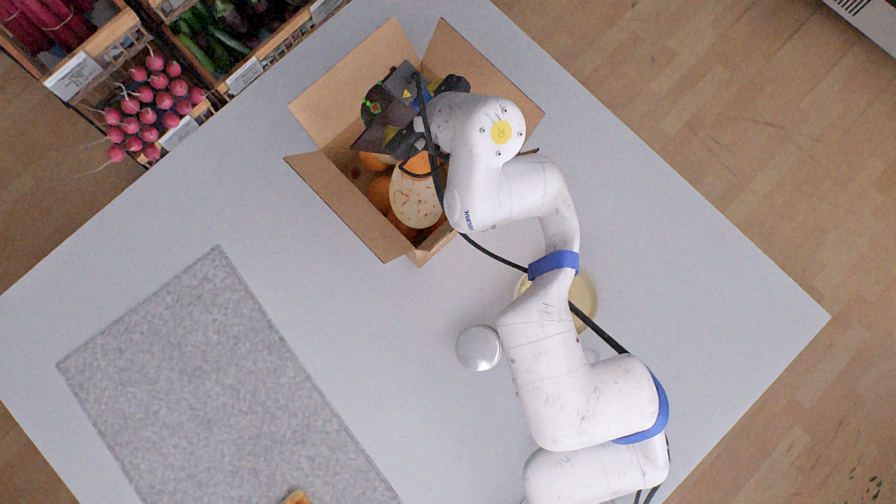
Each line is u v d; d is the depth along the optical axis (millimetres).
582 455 735
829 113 2351
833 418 2118
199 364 1300
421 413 1281
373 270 1344
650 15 2441
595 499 734
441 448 1267
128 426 1275
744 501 2065
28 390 1295
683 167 2309
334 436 1269
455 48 1180
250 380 1293
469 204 690
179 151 1404
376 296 1332
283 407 1281
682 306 1324
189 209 1375
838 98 2364
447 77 868
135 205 1378
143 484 1251
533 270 757
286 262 1349
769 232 2256
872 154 2316
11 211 2290
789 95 2367
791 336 1309
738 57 2401
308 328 1319
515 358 686
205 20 1870
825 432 2109
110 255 1354
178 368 1299
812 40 2415
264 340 1310
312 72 1442
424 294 1333
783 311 1320
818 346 2169
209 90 1860
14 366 1306
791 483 2075
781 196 2284
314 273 1343
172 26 1827
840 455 2093
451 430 1274
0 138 2351
